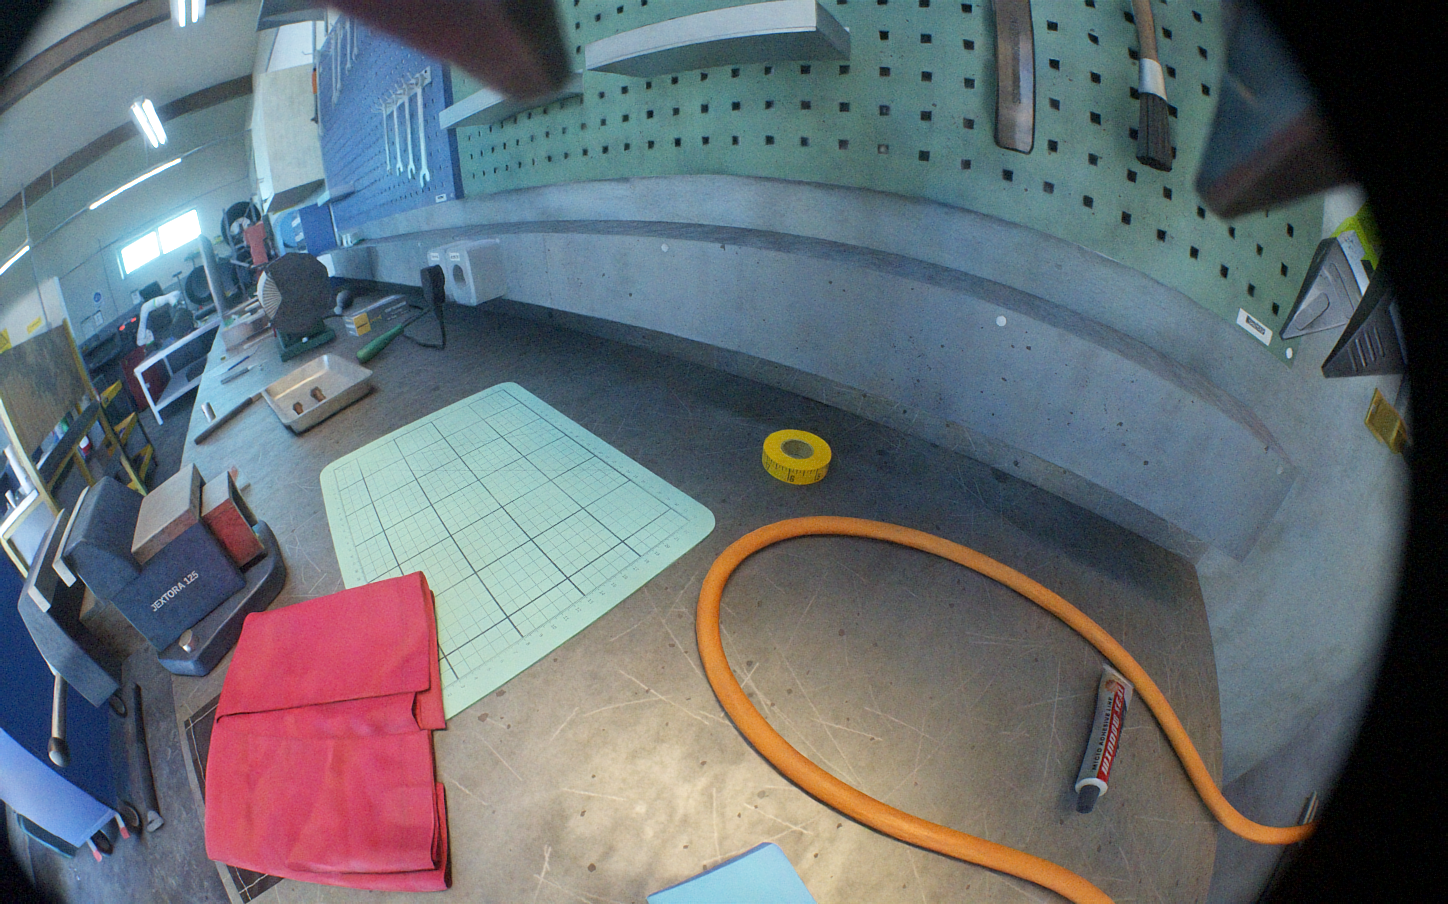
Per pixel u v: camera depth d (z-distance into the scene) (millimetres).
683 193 462
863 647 236
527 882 135
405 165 773
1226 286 114
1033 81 146
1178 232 136
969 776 155
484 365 597
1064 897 70
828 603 265
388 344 689
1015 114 170
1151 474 179
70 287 1771
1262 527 95
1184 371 170
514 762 188
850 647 237
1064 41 121
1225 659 171
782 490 358
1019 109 166
